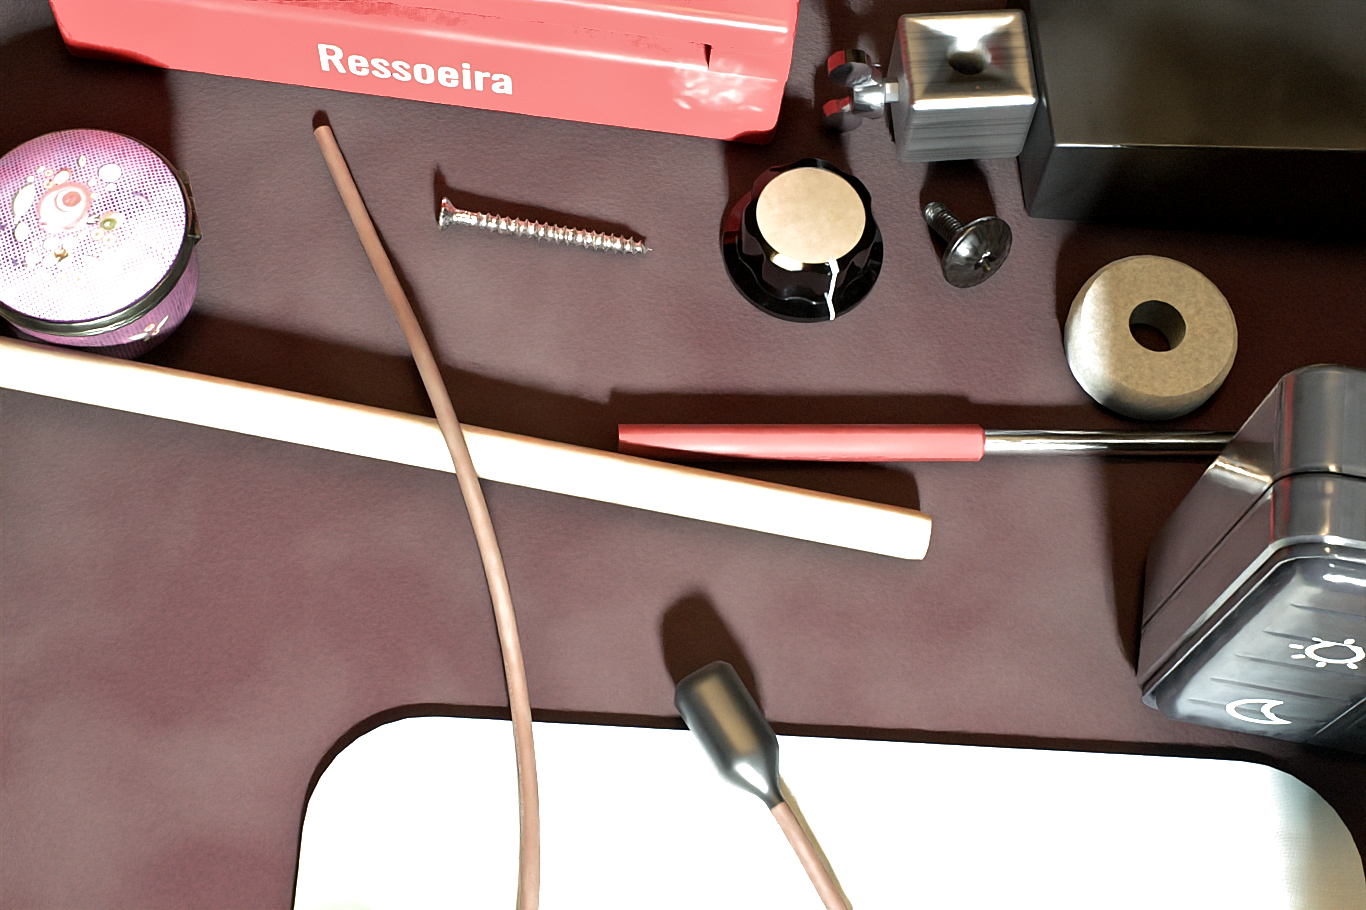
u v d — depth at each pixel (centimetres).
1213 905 42.2
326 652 43.4
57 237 43.2
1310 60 45.8
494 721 42.8
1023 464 46.0
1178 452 45.9
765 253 45.8
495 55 46.3
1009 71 46.4
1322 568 34.7
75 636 43.2
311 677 43.2
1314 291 48.2
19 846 41.5
